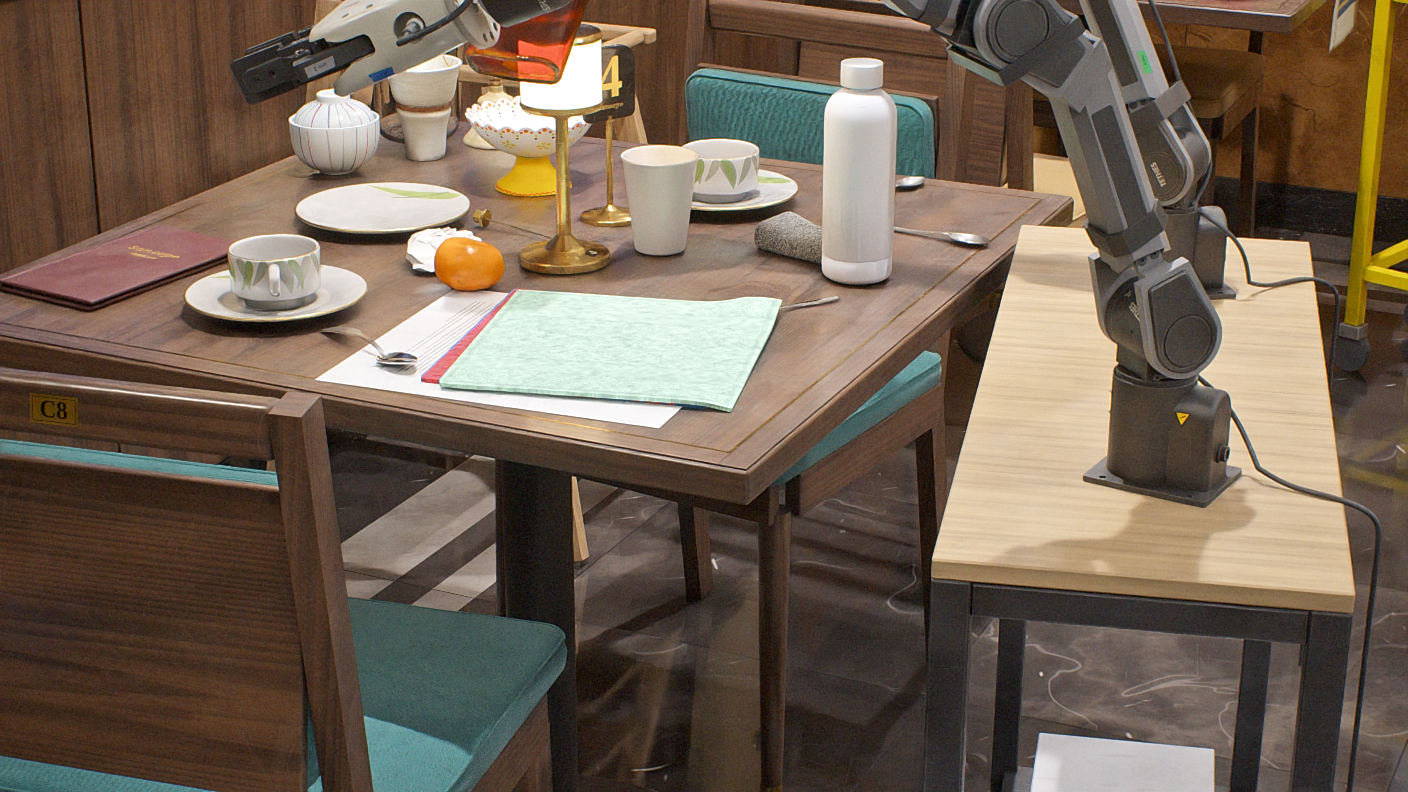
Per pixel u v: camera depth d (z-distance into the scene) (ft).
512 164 9.109
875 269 7.659
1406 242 14.380
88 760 6.057
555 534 8.312
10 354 7.219
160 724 5.974
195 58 11.171
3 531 5.985
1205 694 10.280
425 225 8.142
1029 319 7.093
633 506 12.207
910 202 8.626
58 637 6.005
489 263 7.554
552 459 6.473
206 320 7.352
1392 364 14.275
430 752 6.629
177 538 5.847
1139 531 5.622
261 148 11.774
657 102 15.819
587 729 9.975
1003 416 6.334
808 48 11.685
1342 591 5.310
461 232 7.960
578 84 7.596
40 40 10.156
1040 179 12.268
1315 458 6.058
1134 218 5.593
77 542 5.930
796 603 11.131
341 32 4.948
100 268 7.724
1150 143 7.096
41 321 7.340
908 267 7.886
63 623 5.992
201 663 5.903
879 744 9.860
